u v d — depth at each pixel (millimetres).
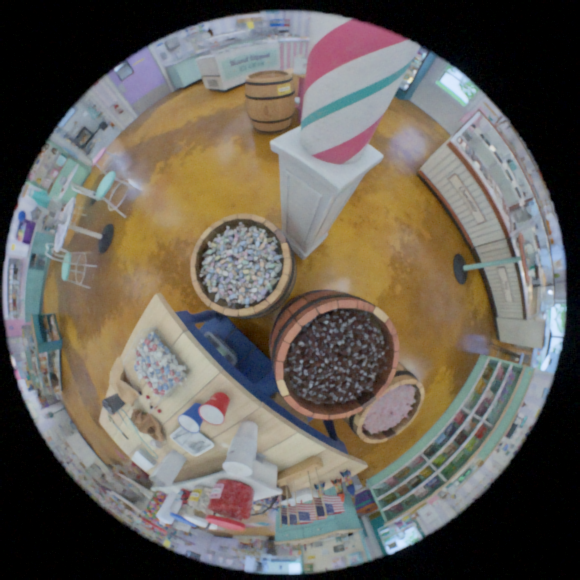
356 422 568
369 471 1203
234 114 1322
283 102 861
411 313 1259
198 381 457
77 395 1206
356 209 1282
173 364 423
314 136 282
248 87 682
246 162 1295
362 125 208
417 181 1296
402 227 1279
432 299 1262
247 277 639
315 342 520
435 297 1263
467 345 1247
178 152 1306
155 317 462
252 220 649
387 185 1291
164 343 460
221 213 1280
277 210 1280
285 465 446
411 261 1271
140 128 1345
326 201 471
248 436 368
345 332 500
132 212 1287
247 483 298
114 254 1275
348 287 1265
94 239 1283
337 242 1274
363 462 463
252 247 642
